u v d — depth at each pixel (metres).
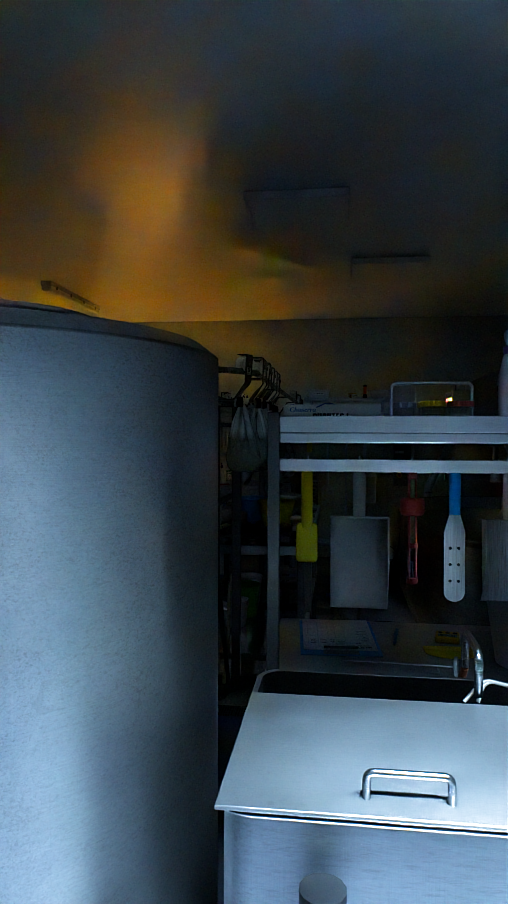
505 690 1.390
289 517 4.616
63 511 1.006
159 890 1.155
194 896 1.259
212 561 1.344
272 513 1.581
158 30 2.224
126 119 2.856
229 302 6.854
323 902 0.825
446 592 1.577
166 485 1.151
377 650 1.831
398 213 4.065
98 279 5.844
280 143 3.088
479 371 7.609
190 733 1.234
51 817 1.007
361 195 3.759
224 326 7.976
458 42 2.286
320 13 2.131
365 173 3.441
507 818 0.887
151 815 1.135
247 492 7.565
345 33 2.237
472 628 2.055
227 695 3.744
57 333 0.993
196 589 1.250
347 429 1.552
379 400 7.510
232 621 3.697
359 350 7.778
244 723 1.175
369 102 2.703
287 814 0.905
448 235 4.512
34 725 0.991
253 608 5.323
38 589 0.988
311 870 0.908
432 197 3.787
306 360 7.861
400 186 3.620
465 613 3.806
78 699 1.027
